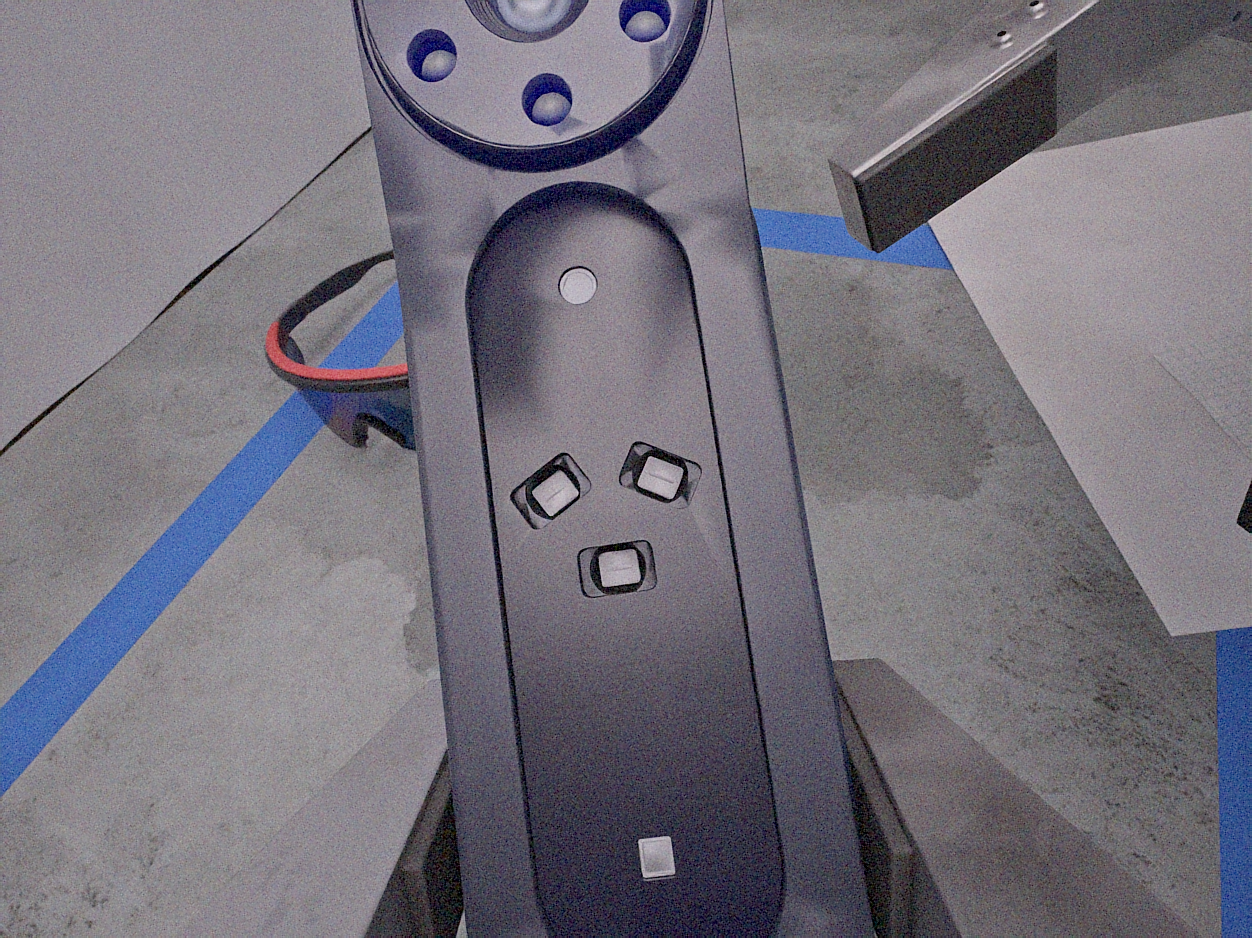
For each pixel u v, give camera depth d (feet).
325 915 0.201
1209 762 0.722
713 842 0.240
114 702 0.983
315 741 0.897
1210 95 1.410
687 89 0.257
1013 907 0.186
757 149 1.576
